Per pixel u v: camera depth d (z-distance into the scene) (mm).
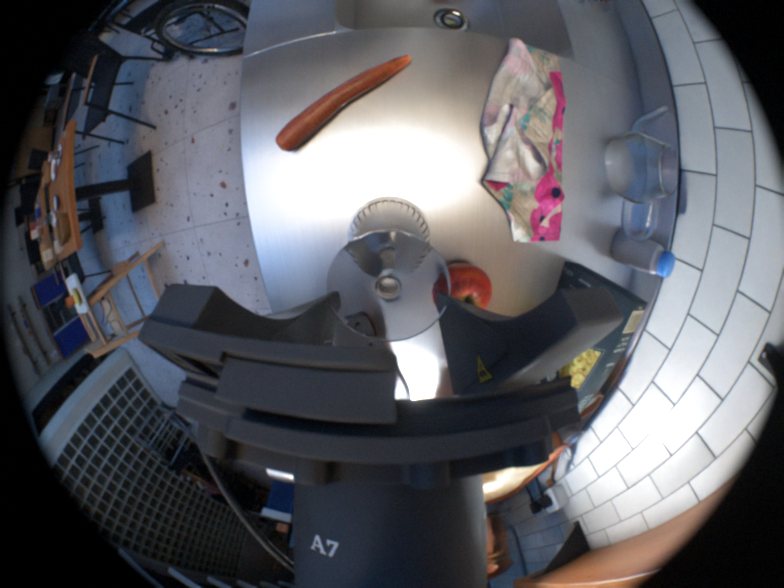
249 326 52
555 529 287
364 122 212
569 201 247
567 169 231
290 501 1665
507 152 202
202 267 1186
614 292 184
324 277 275
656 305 234
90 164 703
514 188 236
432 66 188
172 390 1740
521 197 240
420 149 225
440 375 344
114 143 729
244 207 1073
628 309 162
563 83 186
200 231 1100
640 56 122
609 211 251
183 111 802
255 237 252
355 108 205
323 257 265
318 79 189
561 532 258
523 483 382
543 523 353
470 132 218
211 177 990
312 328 99
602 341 192
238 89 818
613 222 257
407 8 269
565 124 208
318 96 197
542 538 312
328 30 163
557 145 218
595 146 216
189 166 945
